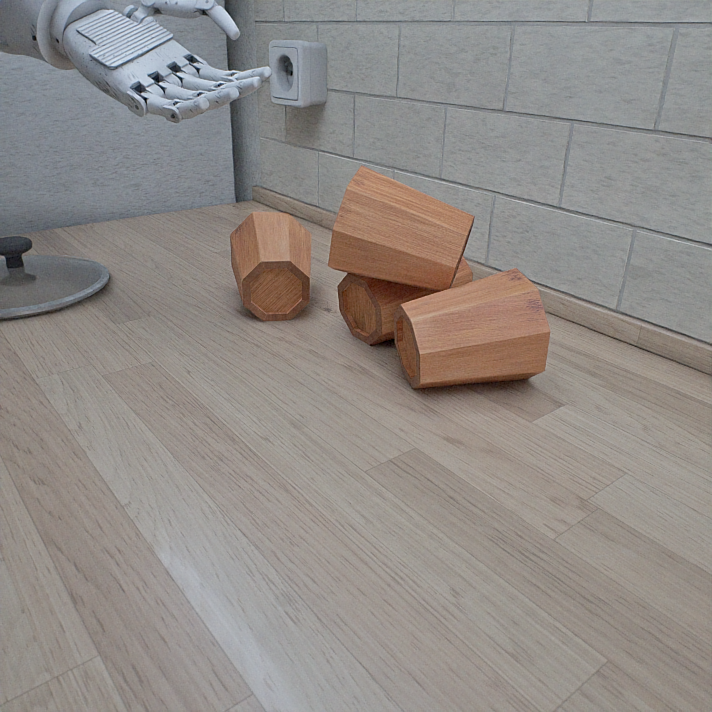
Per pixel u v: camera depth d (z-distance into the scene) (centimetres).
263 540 33.1
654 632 28.4
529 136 58.5
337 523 34.4
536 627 28.5
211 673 26.1
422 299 46.4
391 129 72.5
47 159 81.8
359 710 24.8
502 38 58.1
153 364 50.2
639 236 52.8
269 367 50.2
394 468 38.8
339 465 39.0
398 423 43.4
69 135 82.4
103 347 52.7
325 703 25.0
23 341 53.4
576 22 52.4
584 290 58.2
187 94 50.1
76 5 51.4
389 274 48.0
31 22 51.4
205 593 29.8
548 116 56.6
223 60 91.3
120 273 68.8
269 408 44.7
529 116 58.1
